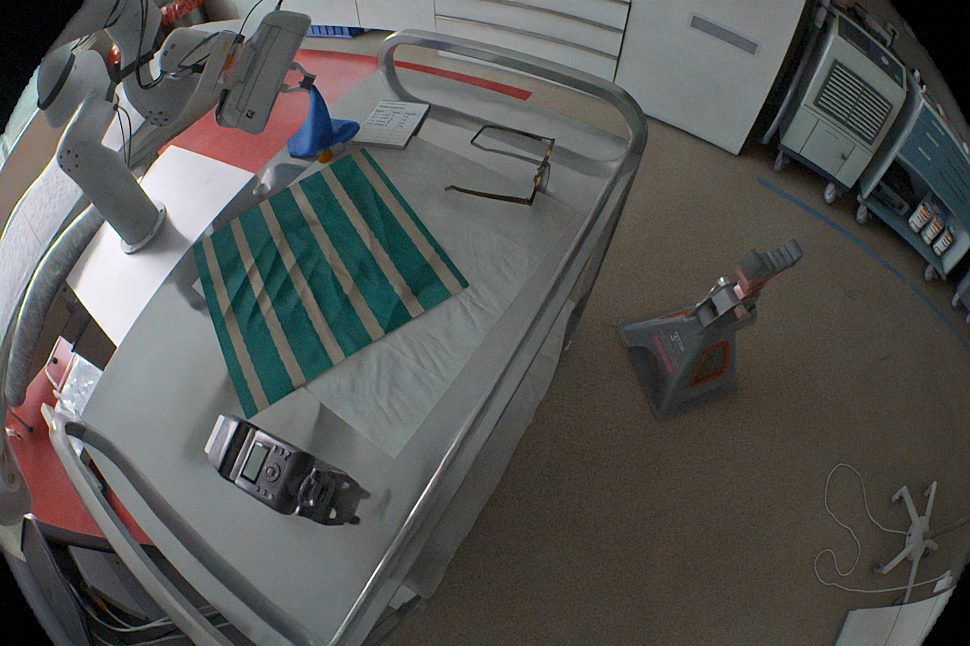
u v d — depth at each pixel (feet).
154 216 2.122
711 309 3.381
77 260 2.210
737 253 4.712
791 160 5.565
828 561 3.207
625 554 3.414
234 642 1.758
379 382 1.500
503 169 1.915
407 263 1.692
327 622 1.164
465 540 3.483
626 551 3.425
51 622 0.651
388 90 2.199
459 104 2.126
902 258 4.897
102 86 1.368
